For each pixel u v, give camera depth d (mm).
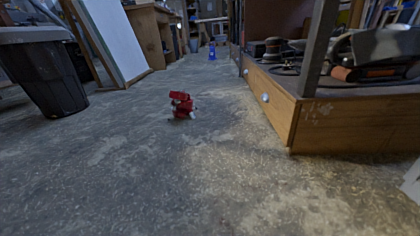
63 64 1062
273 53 959
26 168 679
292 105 512
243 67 1471
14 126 1082
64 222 452
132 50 1932
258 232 383
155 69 2383
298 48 636
